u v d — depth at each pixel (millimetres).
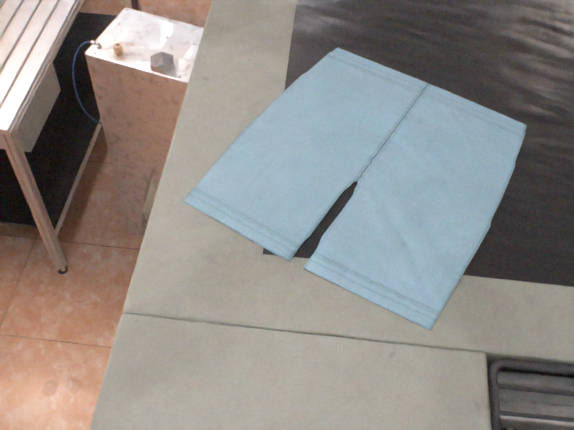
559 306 580
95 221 2591
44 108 2561
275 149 676
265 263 598
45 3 2210
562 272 600
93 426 504
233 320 563
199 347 546
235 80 742
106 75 1948
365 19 813
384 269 593
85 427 2104
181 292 577
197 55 766
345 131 694
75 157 2480
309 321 564
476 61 773
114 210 2627
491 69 765
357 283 584
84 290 2404
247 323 562
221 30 794
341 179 655
